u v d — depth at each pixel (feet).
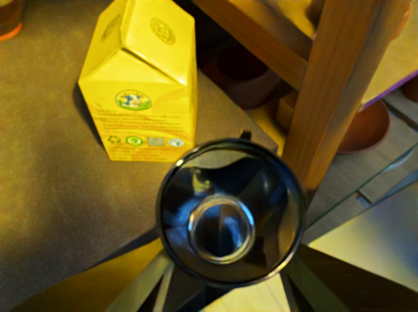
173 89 0.905
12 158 1.176
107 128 1.040
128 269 0.335
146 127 1.031
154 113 0.981
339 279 0.305
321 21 0.993
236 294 0.956
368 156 2.447
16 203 1.088
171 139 1.073
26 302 0.265
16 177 1.137
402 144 2.506
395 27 0.971
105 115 0.994
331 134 1.259
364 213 1.090
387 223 1.074
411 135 2.550
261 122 2.600
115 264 0.347
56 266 0.986
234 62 2.709
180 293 2.763
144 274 0.340
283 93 2.760
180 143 1.088
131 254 0.378
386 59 1.396
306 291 0.341
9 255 1.002
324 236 1.048
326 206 2.236
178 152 1.127
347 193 2.288
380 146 2.494
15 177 1.137
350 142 2.429
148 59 0.834
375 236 1.051
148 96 0.928
